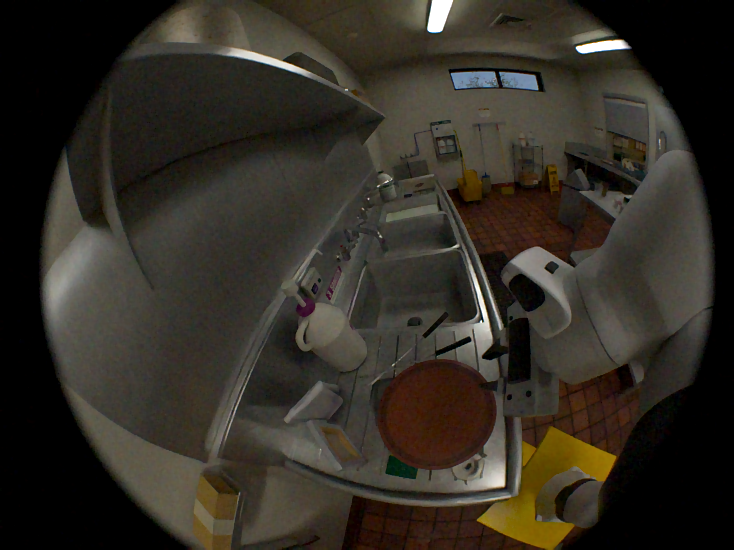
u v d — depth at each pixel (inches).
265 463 11.21
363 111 33.92
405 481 10.81
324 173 37.30
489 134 99.31
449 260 37.06
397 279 42.76
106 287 3.58
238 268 17.14
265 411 14.71
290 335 21.74
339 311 21.01
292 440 16.25
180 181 10.05
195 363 10.30
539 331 3.94
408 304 44.10
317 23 22.31
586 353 2.39
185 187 10.71
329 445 11.94
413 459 8.14
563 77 41.04
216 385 11.54
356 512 20.19
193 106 4.75
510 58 51.23
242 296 17.20
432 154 119.83
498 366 17.32
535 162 101.46
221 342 13.59
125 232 3.64
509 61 53.47
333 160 41.92
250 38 10.52
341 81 52.95
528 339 5.37
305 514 11.00
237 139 16.12
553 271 4.12
